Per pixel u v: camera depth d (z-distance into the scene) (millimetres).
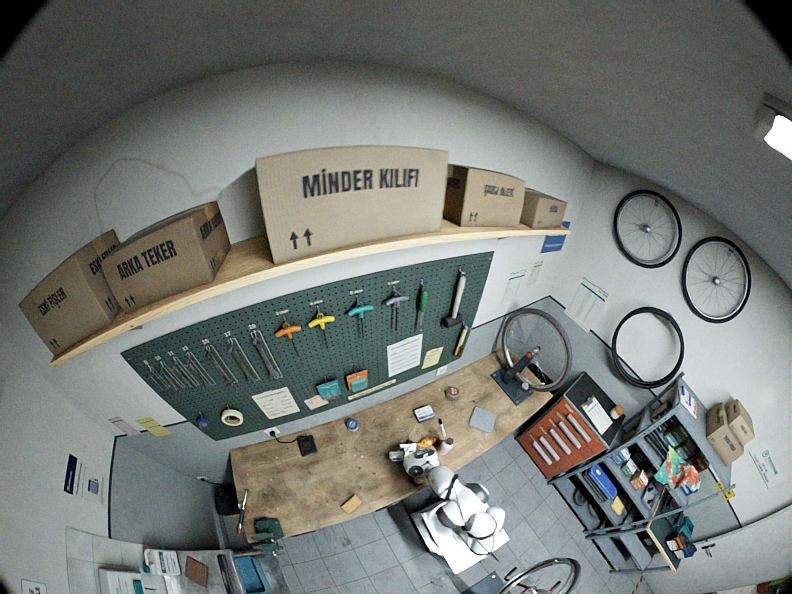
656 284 856
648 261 842
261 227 560
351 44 248
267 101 338
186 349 611
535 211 678
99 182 175
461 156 678
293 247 419
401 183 440
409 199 474
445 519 598
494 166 756
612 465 982
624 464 923
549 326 1898
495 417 1419
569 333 1695
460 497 647
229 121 325
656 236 766
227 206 469
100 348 380
